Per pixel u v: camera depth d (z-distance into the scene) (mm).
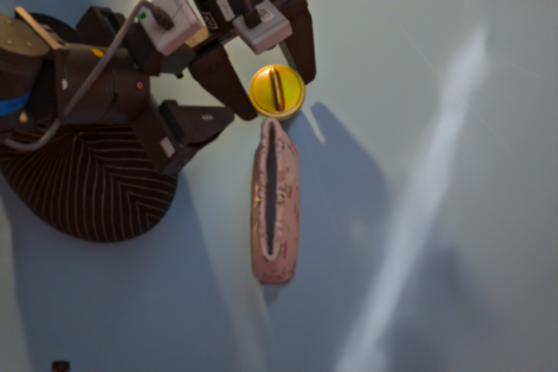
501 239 809
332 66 896
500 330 772
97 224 767
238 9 796
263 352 780
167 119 683
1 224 846
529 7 908
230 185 850
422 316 784
